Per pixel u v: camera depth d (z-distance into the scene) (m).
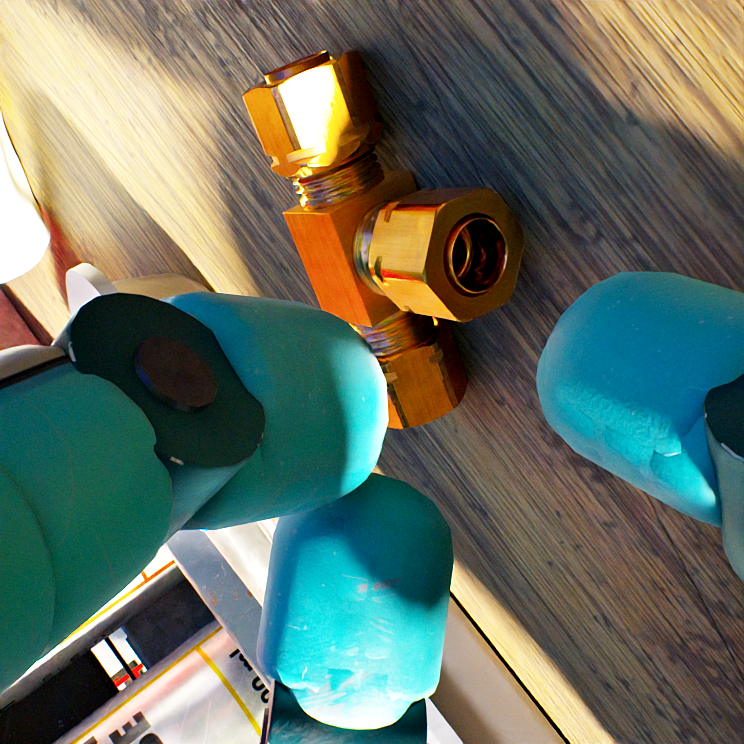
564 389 0.081
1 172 0.274
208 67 0.161
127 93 0.197
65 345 0.056
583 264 0.112
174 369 0.061
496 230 0.113
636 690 0.162
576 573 0.156
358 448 0.077
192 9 0.154
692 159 0.091
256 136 0.161
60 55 0.217
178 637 0.441
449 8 0.106
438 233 0.108
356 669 0.085
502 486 0.160
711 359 0.069
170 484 0.057
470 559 0.188
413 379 0.137
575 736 0.195
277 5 0.133
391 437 0.186
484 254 0.118
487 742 0.187
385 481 0.092
